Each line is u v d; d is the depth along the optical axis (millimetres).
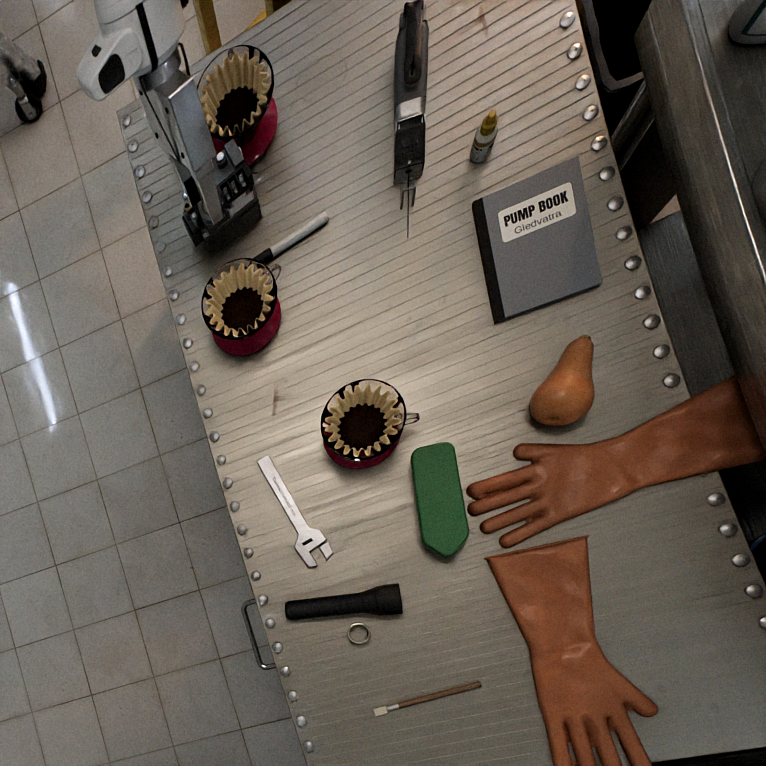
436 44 1061
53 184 2082
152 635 1991
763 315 857
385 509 1070
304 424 1106
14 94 2116
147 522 1997
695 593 966
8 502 2129
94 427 2046
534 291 1009
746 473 1403
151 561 1993
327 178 1100
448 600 1045
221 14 1942
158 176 1177
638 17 1324
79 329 2060
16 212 2117
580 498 990
